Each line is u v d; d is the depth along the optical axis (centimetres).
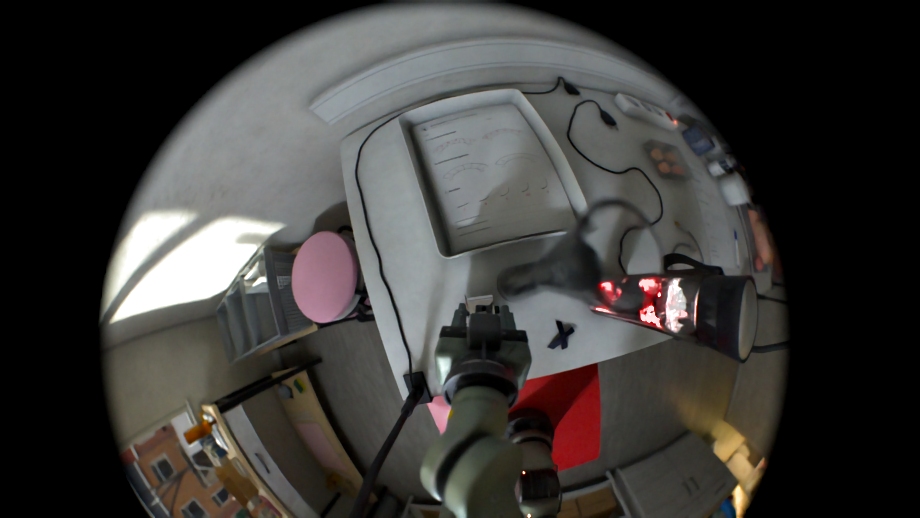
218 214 26.0
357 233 32.7
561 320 29.6
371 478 15.7
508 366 16.9
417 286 33.1
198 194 14.0
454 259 30.8
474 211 26.9
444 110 21.0
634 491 76.9
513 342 19.0
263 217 42.4
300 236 68.0
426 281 32.6
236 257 52.0
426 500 155.2
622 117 12.9
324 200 52.4
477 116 21.2
